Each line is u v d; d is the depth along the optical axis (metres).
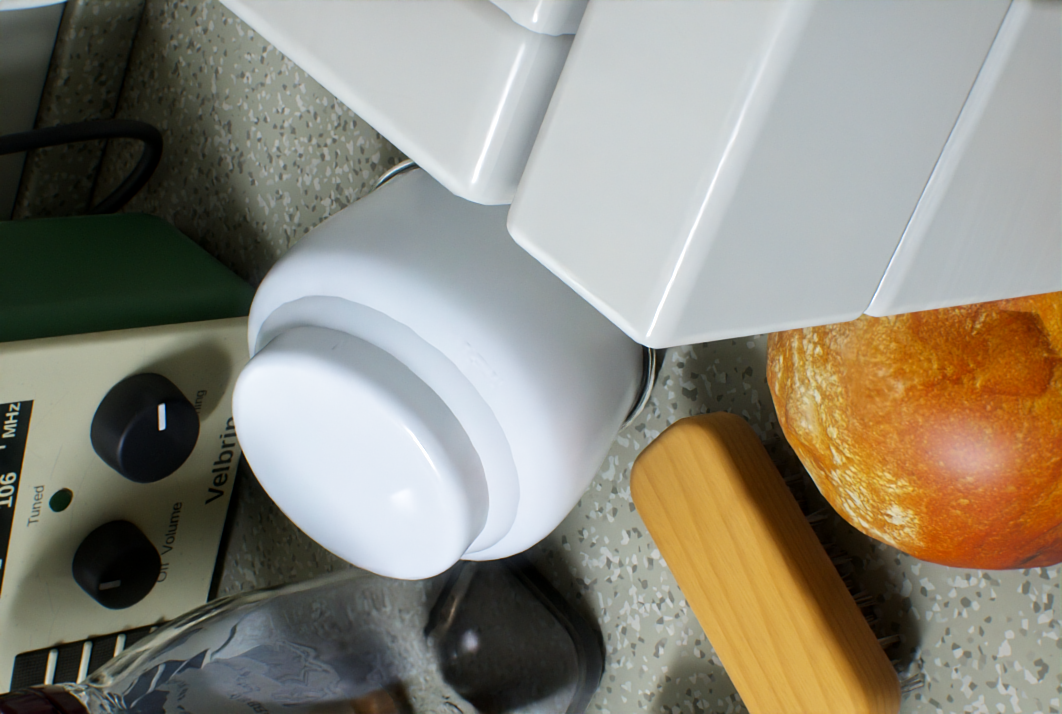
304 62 0.230
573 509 0.573
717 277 0.198
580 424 0.495
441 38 0.212
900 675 0.494
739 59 0.185
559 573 0.580
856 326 0.417
